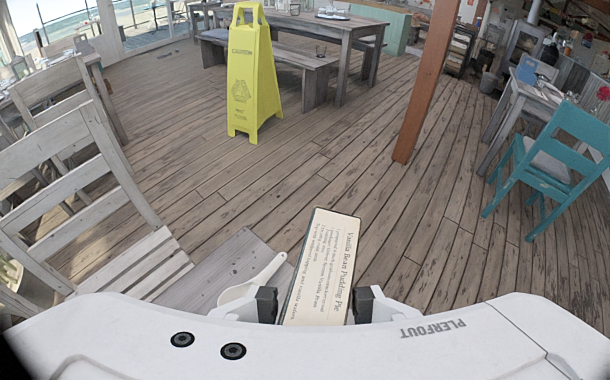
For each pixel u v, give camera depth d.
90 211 0.423
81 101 0.854
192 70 2.756
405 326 0.066
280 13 2.065
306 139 1.770
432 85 1.224
